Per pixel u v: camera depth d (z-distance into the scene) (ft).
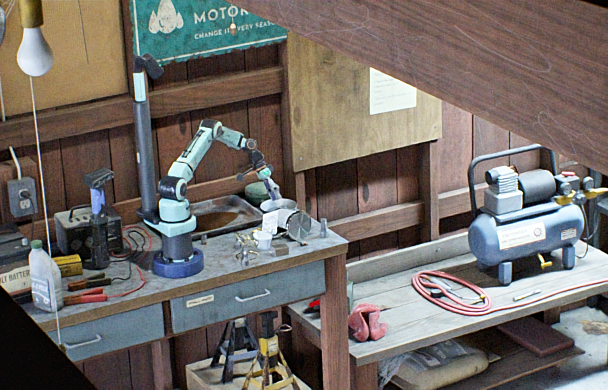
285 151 19.799
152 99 18.553
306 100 19.388
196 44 18.440
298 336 20.195
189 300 17.147
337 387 18.599
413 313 19.731
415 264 20.984
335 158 19.864
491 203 20.249
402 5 4.934
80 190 18.627
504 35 4.479
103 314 16.655
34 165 17.906
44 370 2.311
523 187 20.233
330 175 20.323
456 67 4.736
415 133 20.361
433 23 4.797
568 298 20.089
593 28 4.116
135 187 18.976
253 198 18.997
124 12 18.119
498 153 20.251
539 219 20.342
